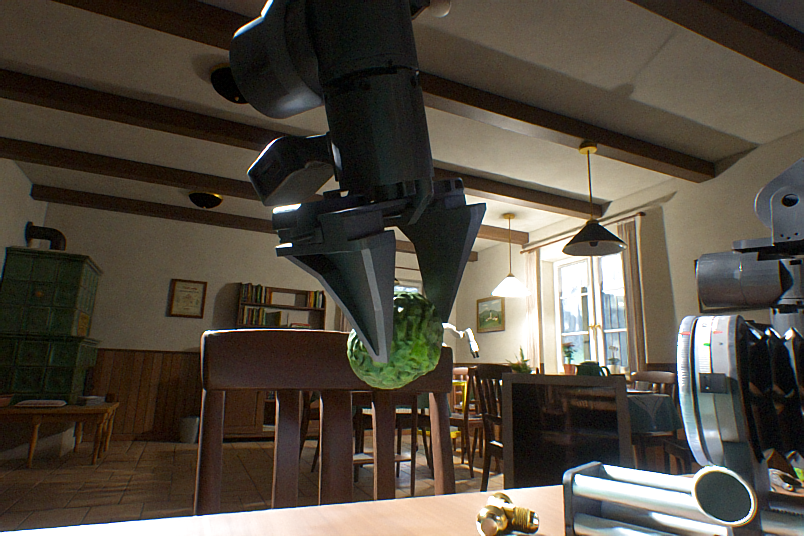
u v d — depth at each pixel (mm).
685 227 3883
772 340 255
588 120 3174
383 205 248
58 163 3845
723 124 3167
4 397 3983
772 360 247
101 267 5291
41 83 2887
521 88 2843
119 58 2688
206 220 5277
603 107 3014
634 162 3481
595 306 4891
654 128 3247
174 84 2922
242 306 5679
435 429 751
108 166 3963
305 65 260
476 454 4972
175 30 2259
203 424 594
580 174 4028
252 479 3562
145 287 5434
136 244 5479
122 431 5082
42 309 4278
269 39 265
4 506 2719
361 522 329
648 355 4056
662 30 2331
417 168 256
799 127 3172
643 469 3202
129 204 4987
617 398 1807
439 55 2571
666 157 3489
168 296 5515
